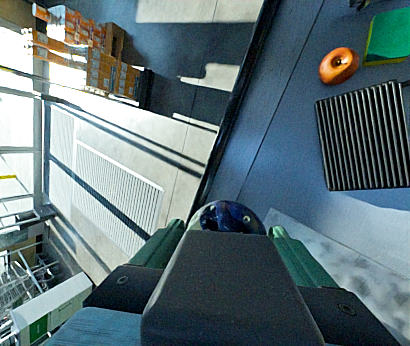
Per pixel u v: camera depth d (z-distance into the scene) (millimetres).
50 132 3206
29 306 2356
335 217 380
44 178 3603
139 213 2067
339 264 377
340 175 340
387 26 297
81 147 2648
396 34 292
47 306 2406
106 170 2351
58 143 3067
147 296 58
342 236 377
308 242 404
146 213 2000
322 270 86
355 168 324
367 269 353
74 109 2658
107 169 2334
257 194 465
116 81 1495
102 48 1867
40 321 2303
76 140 2710
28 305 2363
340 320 51
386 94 291
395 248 335
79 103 2562
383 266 343
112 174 2283
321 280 79
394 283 334
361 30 331
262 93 446
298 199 415
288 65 410
